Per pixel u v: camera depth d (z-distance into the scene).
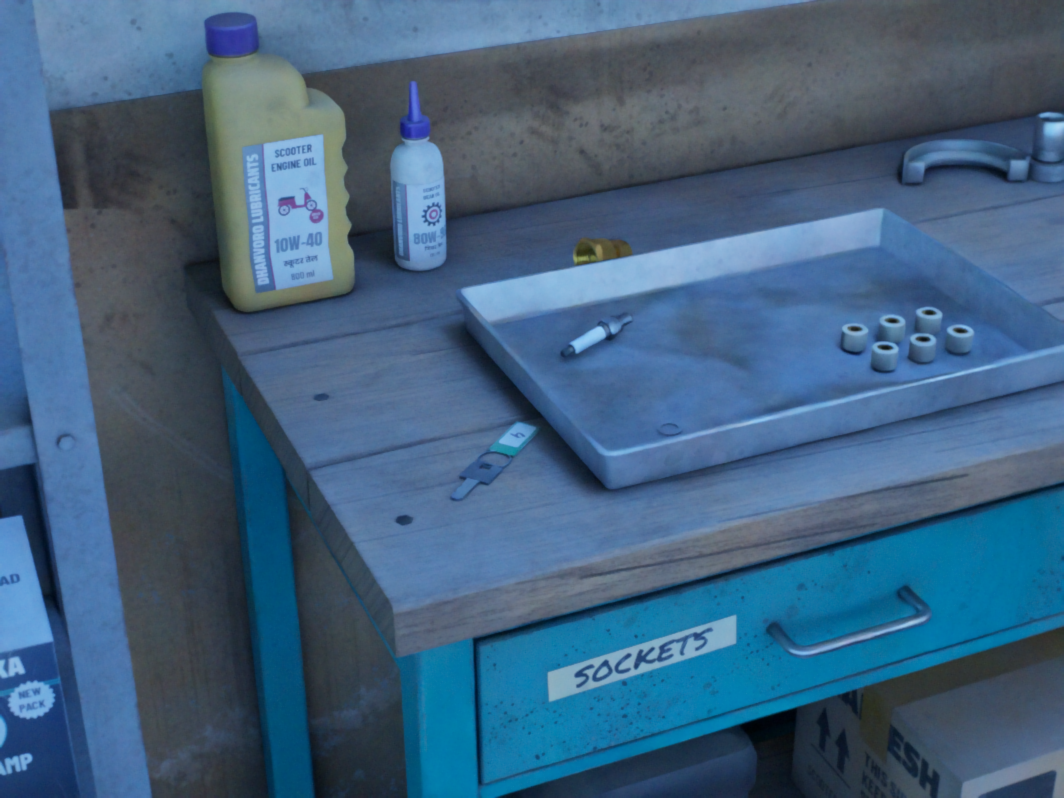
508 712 1.187
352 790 1.883
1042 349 1.352
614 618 1.187
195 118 1.481
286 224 1.414
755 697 1.276
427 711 1.155
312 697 1.805
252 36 1.348
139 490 1.618
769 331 1.397
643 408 1.292
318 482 1.211
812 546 1.201
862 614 1.282
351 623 1.783
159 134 1.475
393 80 1.537
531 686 1.184
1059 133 1.647
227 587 1.704
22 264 0.974
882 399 1.253
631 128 1.654
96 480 1.052
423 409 1.299
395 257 1.516
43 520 1.539
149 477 1.616
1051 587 1.353
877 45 1.723
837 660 1.293
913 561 1.278
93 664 1.108
